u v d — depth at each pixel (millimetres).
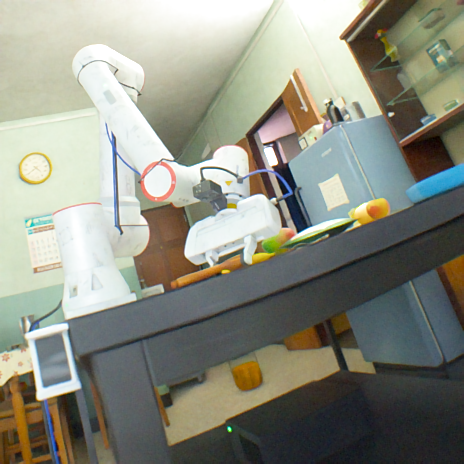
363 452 1107
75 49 3351
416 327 1713
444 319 1732
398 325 1816
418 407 1257
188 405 3009
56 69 3521
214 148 5210
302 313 294
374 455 1069
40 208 3729
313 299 301
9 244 3519
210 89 4759
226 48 4041
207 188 807
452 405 1180
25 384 2664
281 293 299
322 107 3153
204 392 3255
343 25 2816
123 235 1007
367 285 315
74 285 867
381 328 1925
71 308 842
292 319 291
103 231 946
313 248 311
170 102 4756
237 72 4363
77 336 248
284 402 1391
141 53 3687
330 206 2224
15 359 2134
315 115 2999
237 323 282
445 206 357
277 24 3568
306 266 303
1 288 3331
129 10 3120
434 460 939
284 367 3251
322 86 3121
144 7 3140
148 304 267
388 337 1884
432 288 1797
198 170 950
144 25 3339
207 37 3767
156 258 6015
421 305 1756
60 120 4174
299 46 3323
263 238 769
